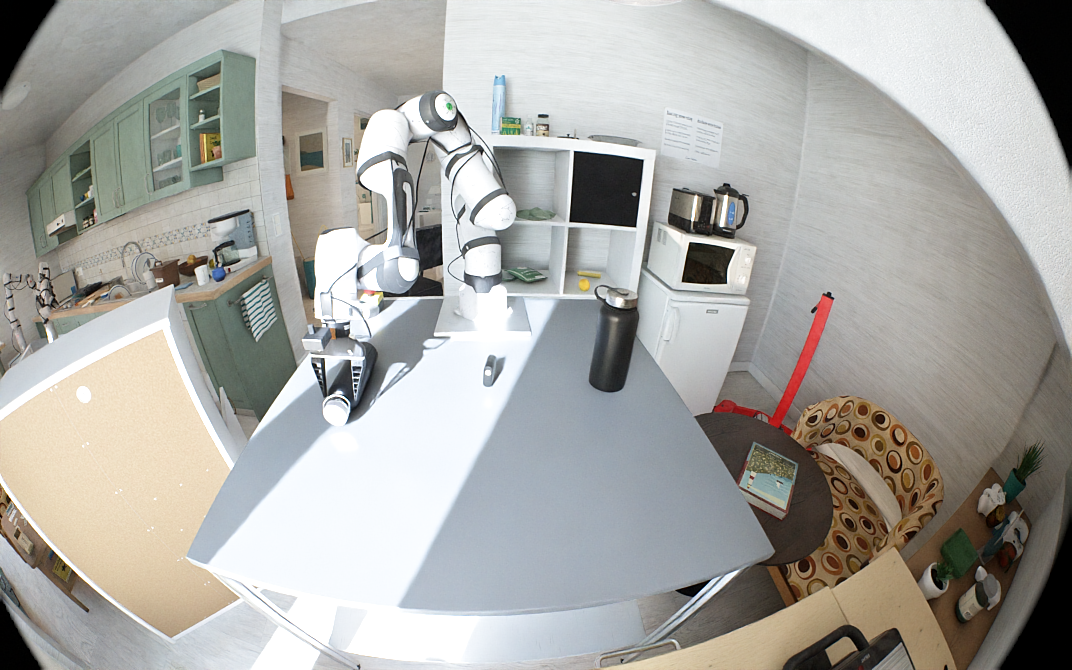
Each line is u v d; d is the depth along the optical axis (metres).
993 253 0.490
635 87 1.547
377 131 0.618
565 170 1.496
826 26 0.421
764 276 2.159
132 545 0.494
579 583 0.414
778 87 1.476
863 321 1.398
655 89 1.550
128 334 0.473
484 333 1.023
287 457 0.568
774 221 1.952
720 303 1.591
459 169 0.827
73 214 1.048
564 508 0.531
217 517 0.414
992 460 0.464
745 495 0.871
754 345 2.454
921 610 0.215
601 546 0.467
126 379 0.485
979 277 0.595
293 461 0.562
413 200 0.667
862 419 1.013
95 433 0.413
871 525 0.780
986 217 0.491
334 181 2.959
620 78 1.522
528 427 0.701
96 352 0.401
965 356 0.704
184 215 1.597
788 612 0.334
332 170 2.901
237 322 1.561
